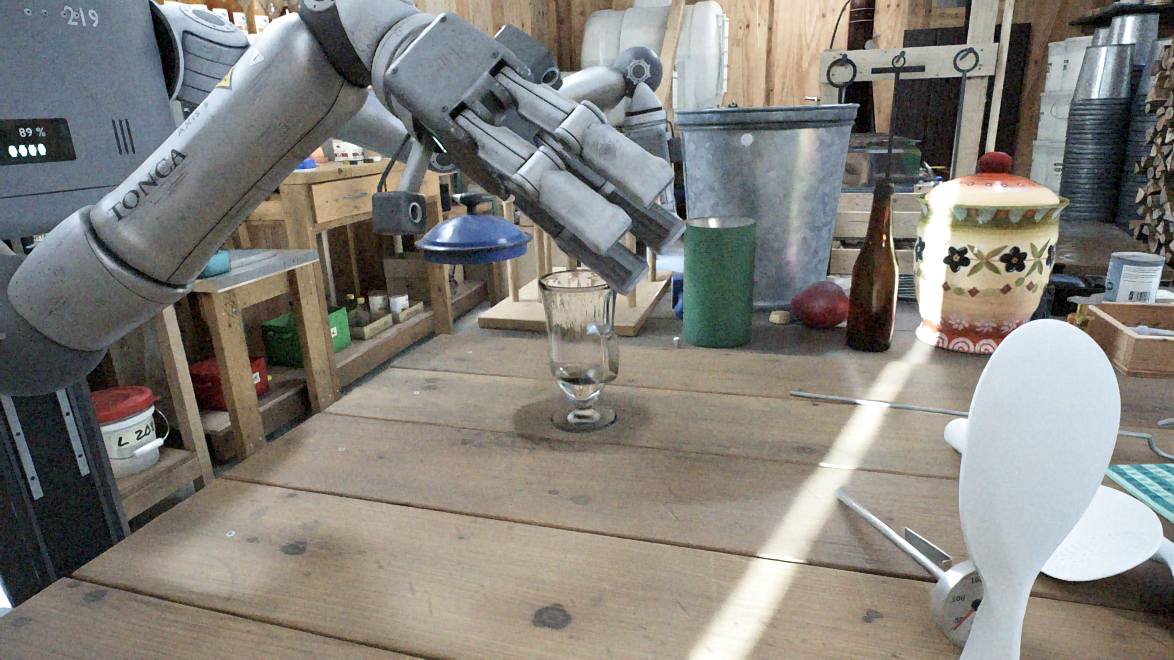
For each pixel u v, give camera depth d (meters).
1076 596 0.402
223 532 0.501
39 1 0.607
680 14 5.059
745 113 0.993
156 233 0.412
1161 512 0.475
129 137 0.700
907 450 0.583
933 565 0.401
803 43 5.872
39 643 0.396
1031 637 0.373
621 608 0.409
